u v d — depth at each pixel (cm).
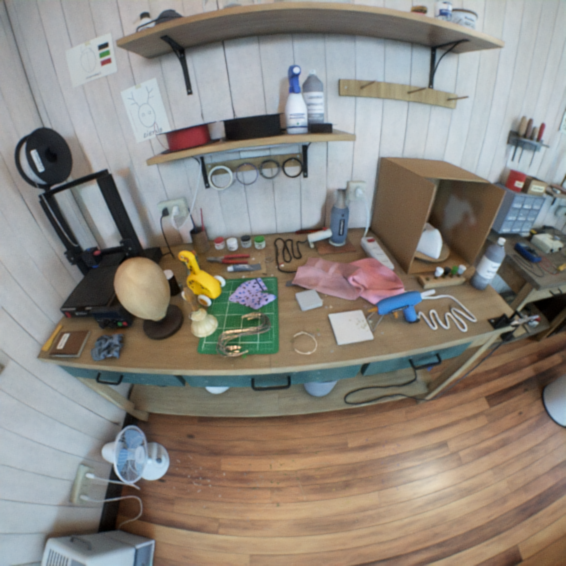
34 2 28.8
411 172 58.7
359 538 58.8
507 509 45.4
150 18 43.0
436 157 73.6
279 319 63.5
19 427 45.5
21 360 53.7
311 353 54.0
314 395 100.9
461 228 71.5
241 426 108.6
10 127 46.5
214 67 56.8
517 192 66.4
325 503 74.0
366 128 69.6
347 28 43.0
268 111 67.4
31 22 33.2
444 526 51.9
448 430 85.6
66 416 66.9
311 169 81.6
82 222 90.9
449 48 42.2
